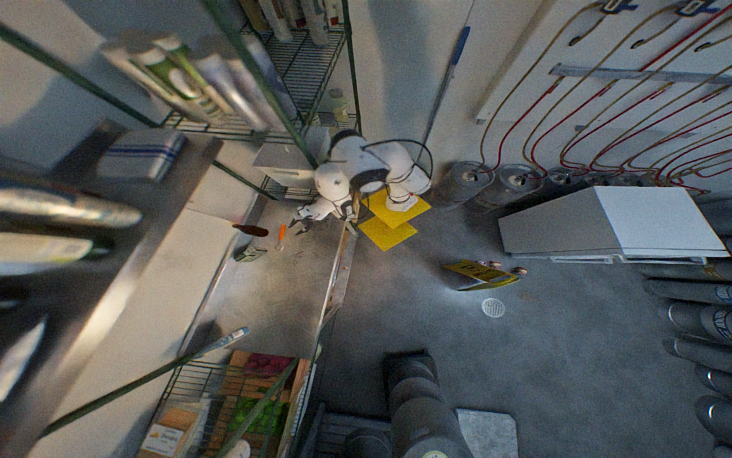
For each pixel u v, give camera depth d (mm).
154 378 535
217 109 417
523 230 1479
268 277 779
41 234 242
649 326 1467
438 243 1736
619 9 478
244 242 807
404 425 823
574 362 1381
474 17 617
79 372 266
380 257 1690
